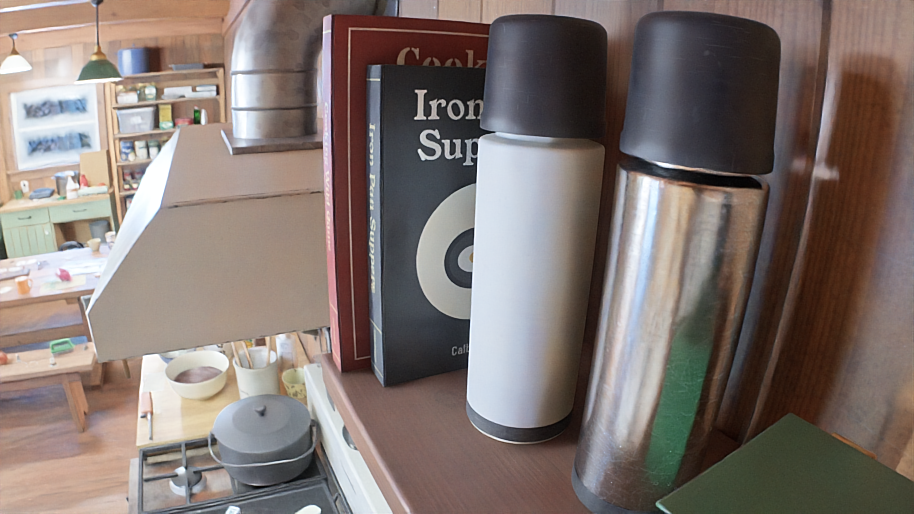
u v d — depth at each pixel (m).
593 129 0.288
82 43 4.419
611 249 0.256
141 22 4.664
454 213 0.391
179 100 4.783
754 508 0.163
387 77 0.335
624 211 0.241
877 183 0.245
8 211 4.135
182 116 5.197
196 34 4.967
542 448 0.347
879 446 0.253
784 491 0.170
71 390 2.602
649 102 0.219
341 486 1.322
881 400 0.253
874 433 0.257
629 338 0.248
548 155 0.284
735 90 0.197
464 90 0.363
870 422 0.259
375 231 0.376
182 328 0.500
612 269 0.255
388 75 0.335
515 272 0.309
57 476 2.294
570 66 0.271
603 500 0.279
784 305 0.314
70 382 2.612
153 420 1.517
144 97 4.936
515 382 0.332
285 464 1.320
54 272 3.009
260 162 0.682
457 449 0.344
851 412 0.271
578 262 0.312
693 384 0.241
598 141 0.454
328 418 1.333
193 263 0.487
